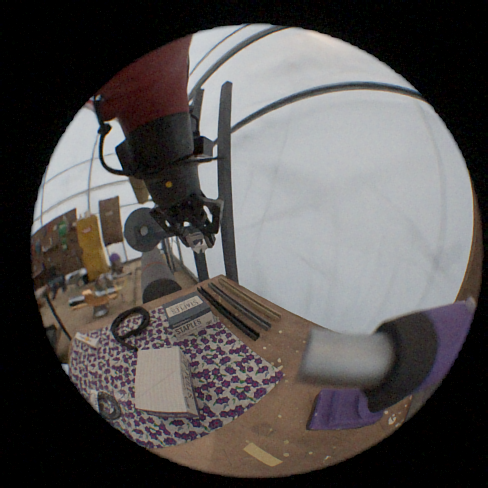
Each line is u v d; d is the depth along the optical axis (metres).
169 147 0.093
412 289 0.316
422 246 0.268
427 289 0.251
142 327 0.245
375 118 0.232
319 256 0.647
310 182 0.577
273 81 0.428
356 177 0.420
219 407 0.117
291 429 0.075
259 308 0.364
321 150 0.481
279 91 0.453
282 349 0.242
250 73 0.472
